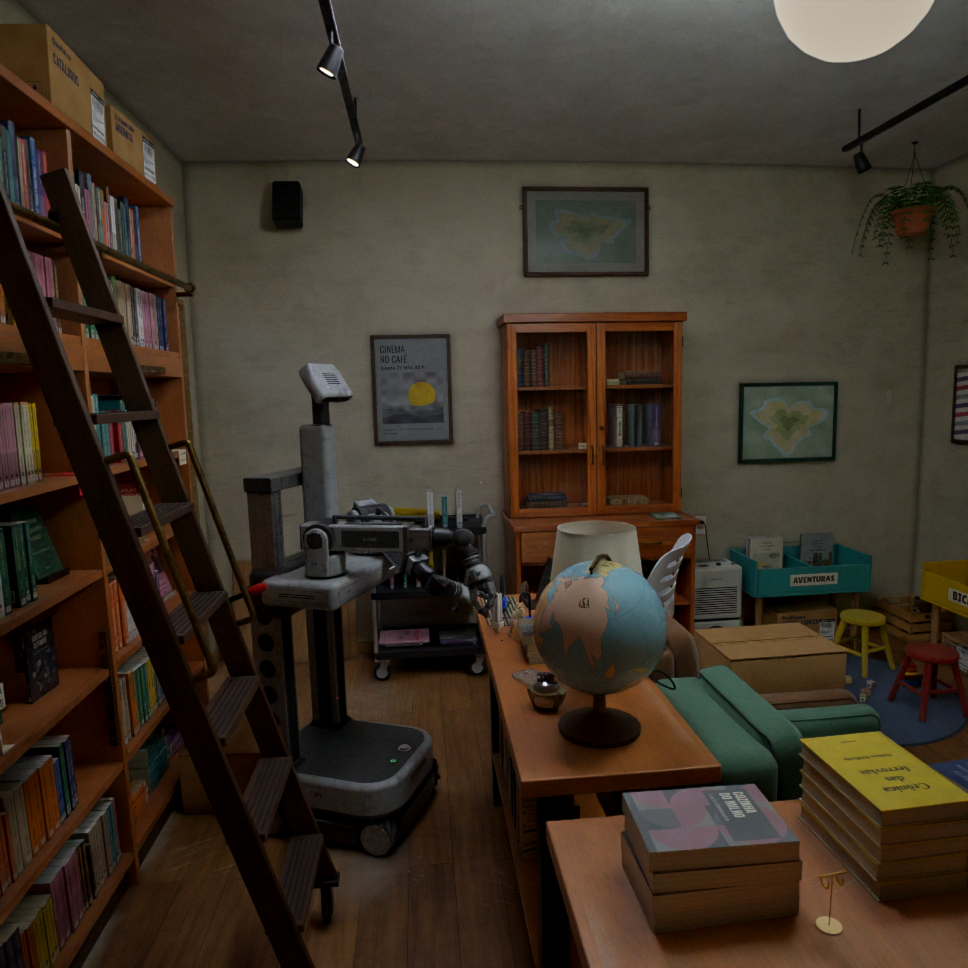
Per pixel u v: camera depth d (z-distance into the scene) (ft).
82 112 6.928
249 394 13.595
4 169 5.721
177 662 5.201
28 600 5.924
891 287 14.530
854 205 14.238
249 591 6.603
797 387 14.541
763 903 3.457
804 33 4.892
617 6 8.003
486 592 12.926
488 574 7.456
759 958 3.225
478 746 10.530
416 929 6.886
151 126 11.171
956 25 8.414
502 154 13.085
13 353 5.445
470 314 13.798
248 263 13.289
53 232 6.320
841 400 14.736
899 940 3.290
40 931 5.808
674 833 3.521
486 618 7.454
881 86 10.226
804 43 4.996
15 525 5.760
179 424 9.779
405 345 13.692
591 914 3.550
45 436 6.894
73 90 6.727
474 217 13.572
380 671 12.980
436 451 14.074
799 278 14.322
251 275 13.321
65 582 6.601
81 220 5.957
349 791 7.939
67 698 6.452
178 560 10.013
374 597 12.733
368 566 8.250
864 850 3.657
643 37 8.741
